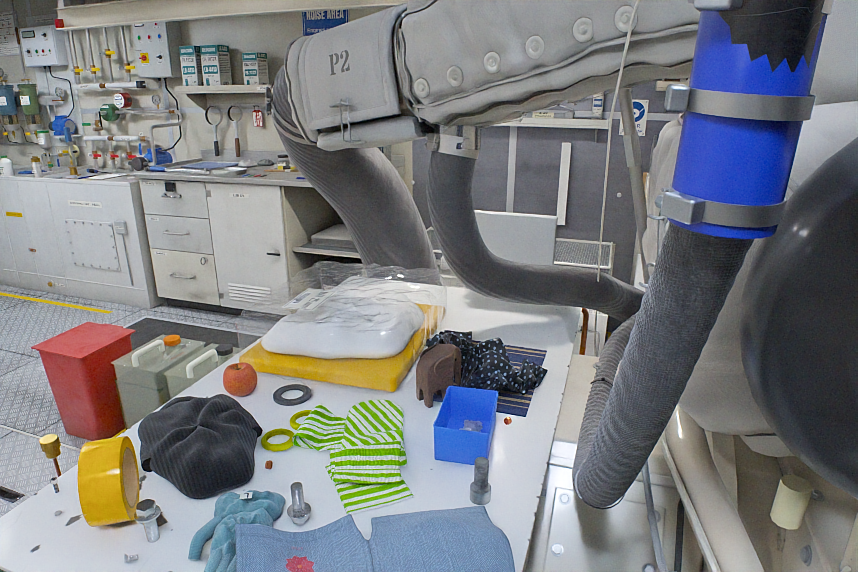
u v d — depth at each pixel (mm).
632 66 882
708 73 290
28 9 3925
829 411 464
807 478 792
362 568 643
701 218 309
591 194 3104
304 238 3334
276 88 1426
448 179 1201
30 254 3854
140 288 3600
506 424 968
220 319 3469
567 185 3081
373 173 1634
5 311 3579
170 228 3387
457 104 1095
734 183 296
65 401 2211
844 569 618
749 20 266
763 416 571
